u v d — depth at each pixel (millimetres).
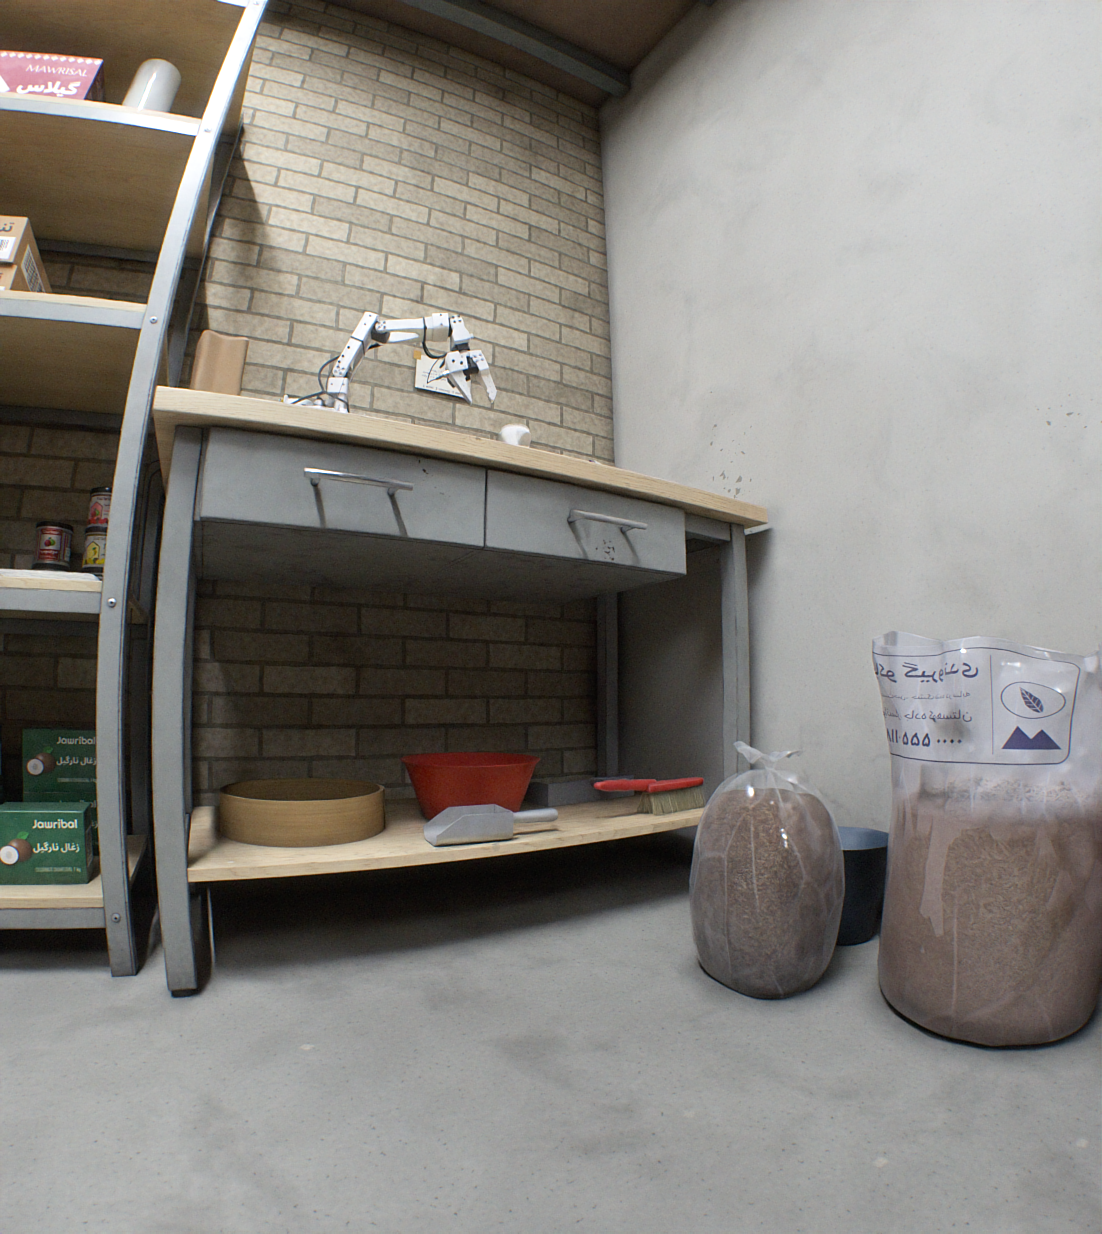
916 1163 387
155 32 863
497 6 1435
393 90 1467
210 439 738
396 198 1464
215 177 1197
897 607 1013
